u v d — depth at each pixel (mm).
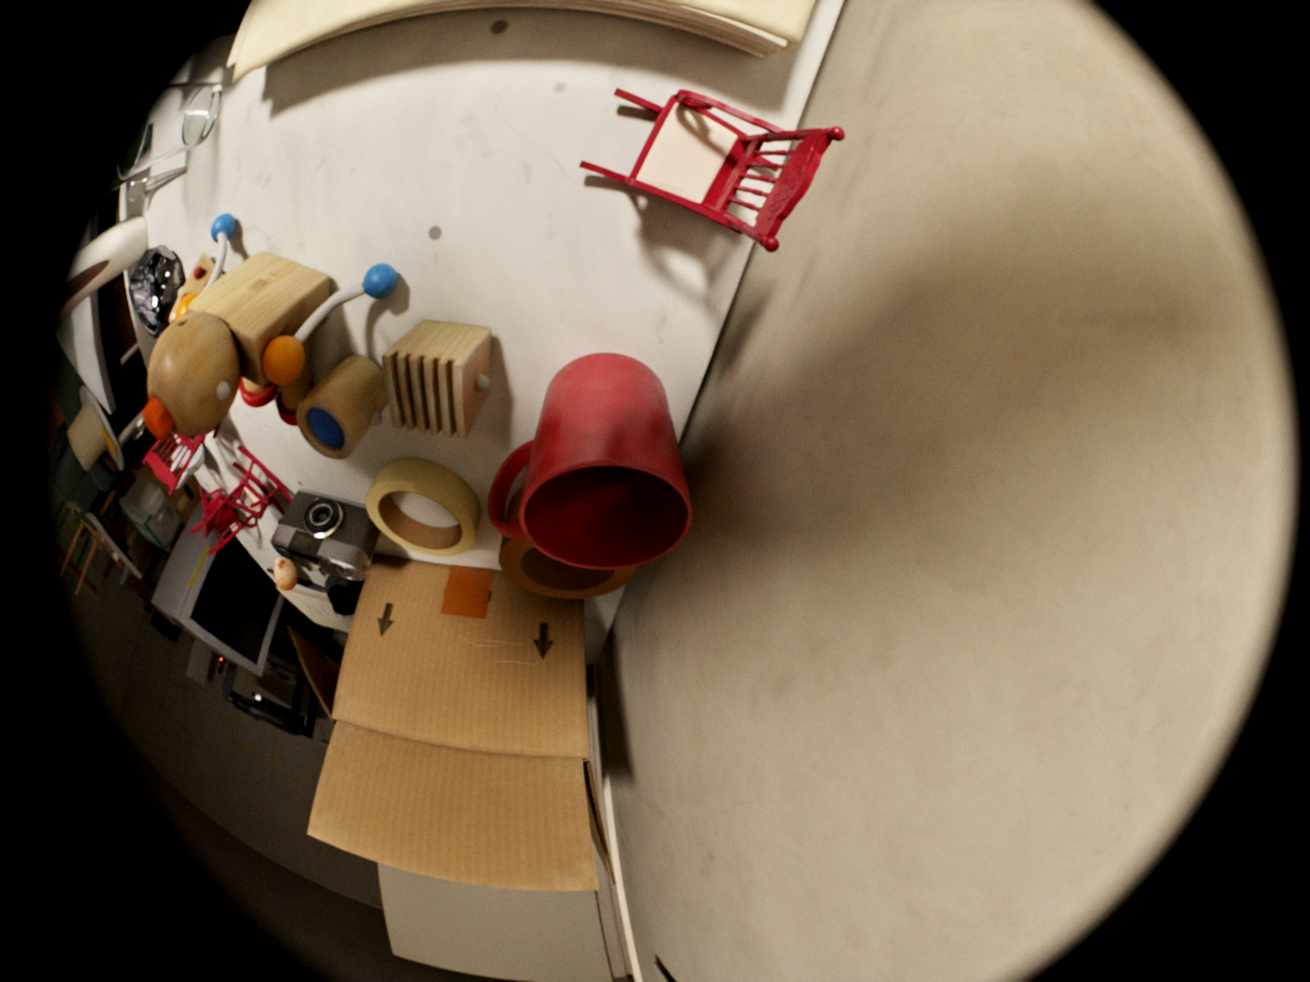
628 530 207
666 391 232
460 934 346
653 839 254
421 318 168
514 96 99
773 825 111
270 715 718
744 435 207
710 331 206
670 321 199
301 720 896
